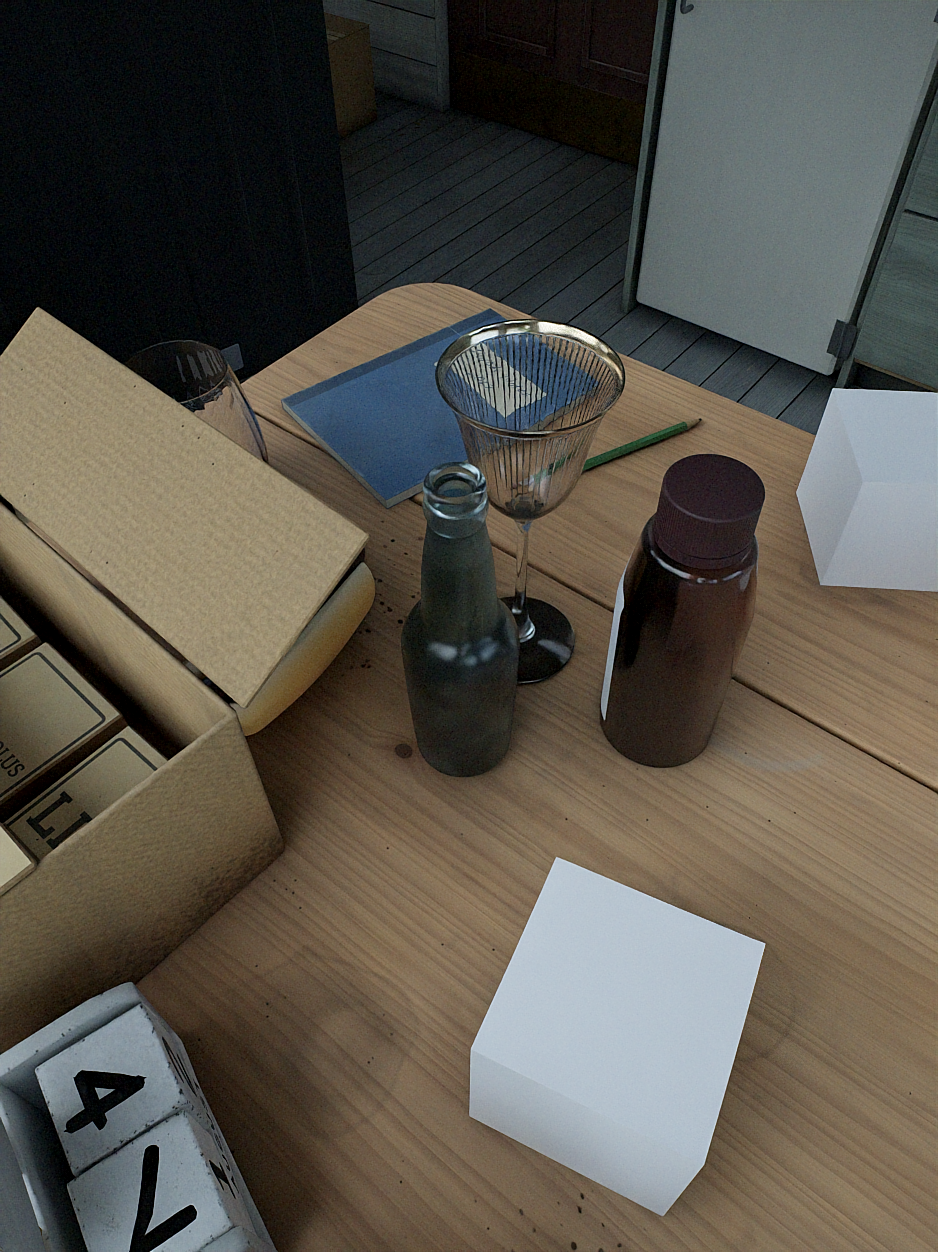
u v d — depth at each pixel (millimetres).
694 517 399
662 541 423
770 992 453
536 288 2232
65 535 468
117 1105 357
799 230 1775
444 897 486
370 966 464
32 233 1350
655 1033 355
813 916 476
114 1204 335
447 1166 408
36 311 524
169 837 414
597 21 2419
